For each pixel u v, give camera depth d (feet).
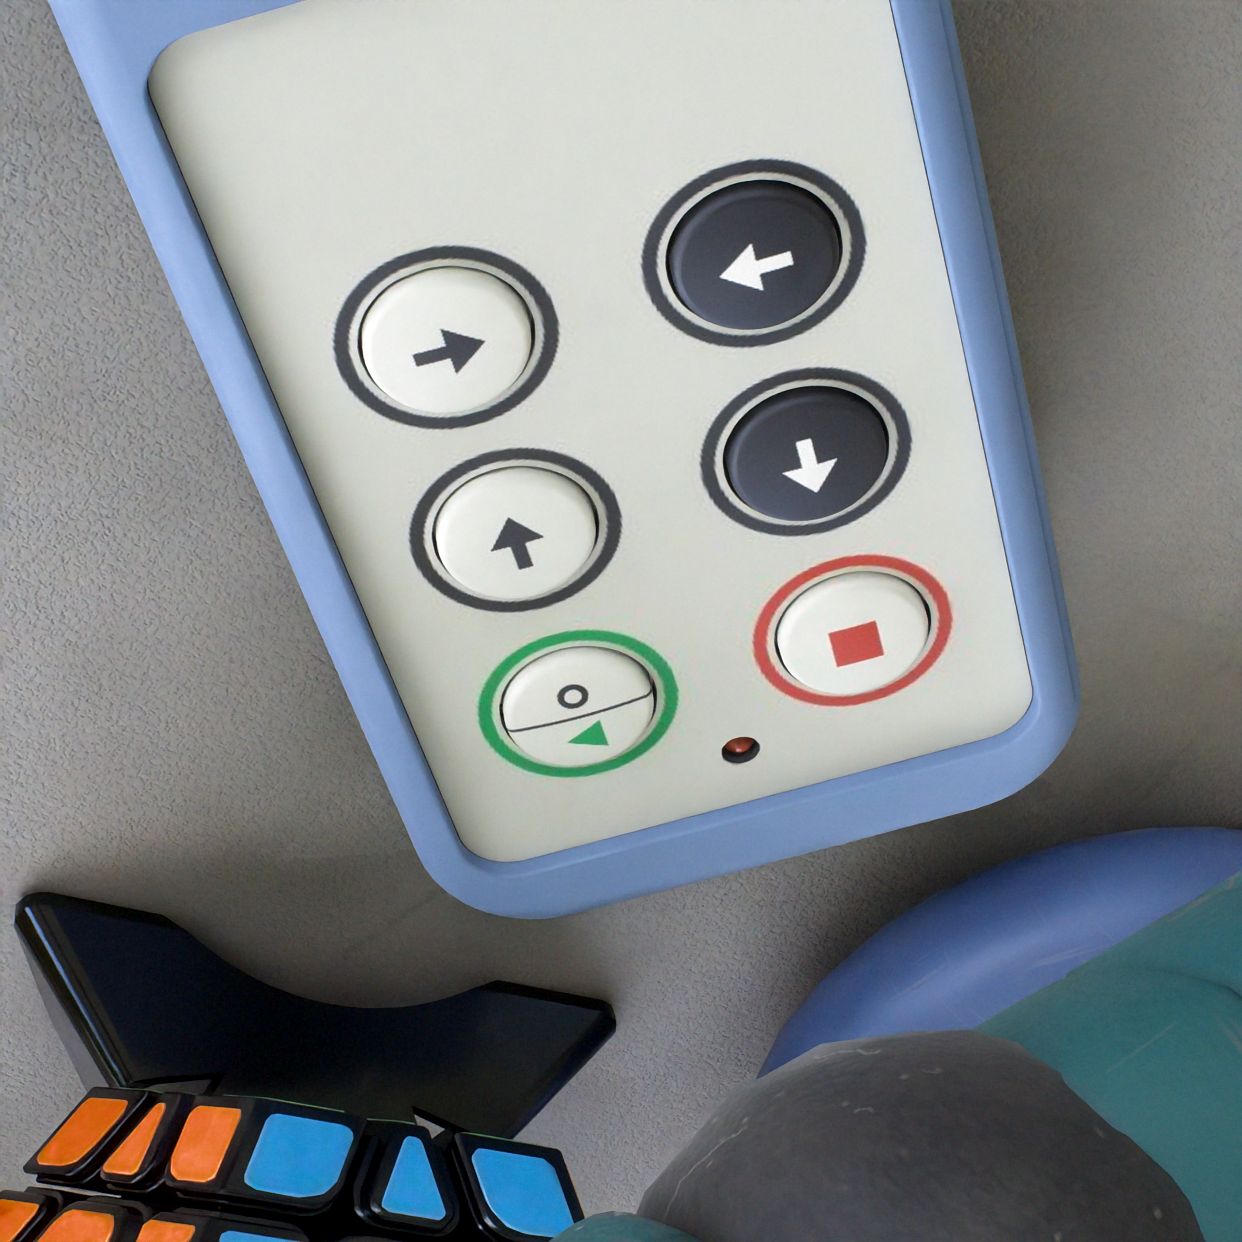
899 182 0.705
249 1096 0.873
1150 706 0.977
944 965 0.969
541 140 0.683
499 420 0.738
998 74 0.799
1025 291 0.851
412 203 0.690
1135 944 0.345
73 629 0.888
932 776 0.839
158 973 0.965
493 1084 1.004
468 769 0.820
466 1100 0.997
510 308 0.710
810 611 0.791
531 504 0.752
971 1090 0.306
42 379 0.824
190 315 0.701
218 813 0.950
